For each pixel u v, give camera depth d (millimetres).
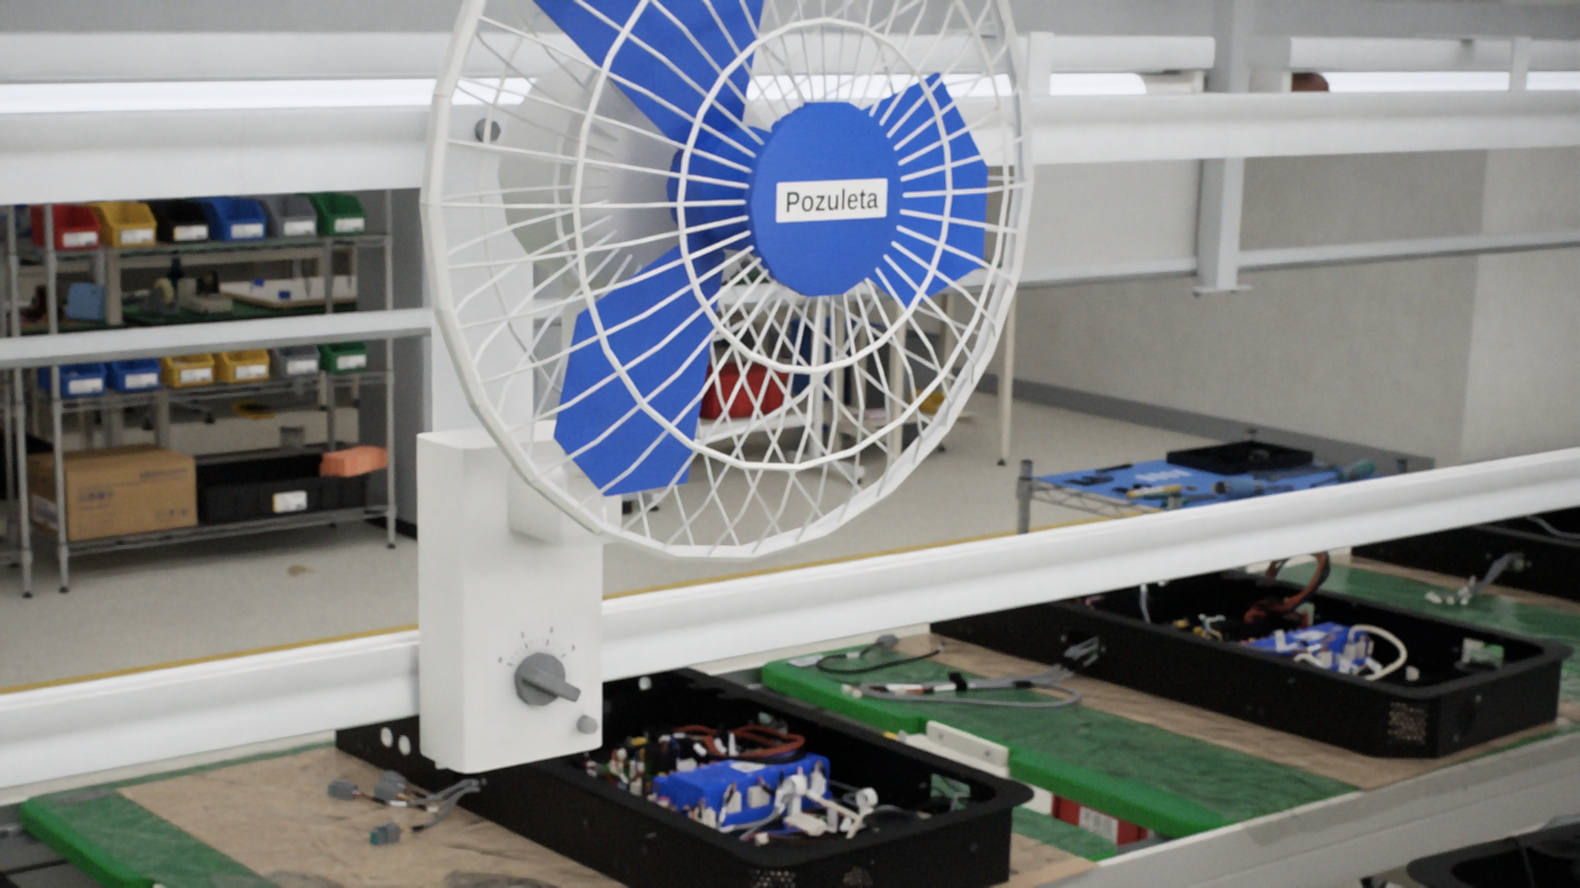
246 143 1197
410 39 1318
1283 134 1636
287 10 2758
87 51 1213
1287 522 1716
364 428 8647
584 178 1108
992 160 1486
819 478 9666
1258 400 10449
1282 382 10332
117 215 7824
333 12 2792
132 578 7871
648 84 1069
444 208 1263
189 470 7897
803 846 3103
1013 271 1193
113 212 7814
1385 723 3490
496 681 1279
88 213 7605
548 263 1169
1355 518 1763
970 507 9168
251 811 3206
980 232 1185
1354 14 3821
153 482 7828
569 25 1043
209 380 7890
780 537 1148
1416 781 3444
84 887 3245
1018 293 11535
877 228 1071
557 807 3051
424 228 1003
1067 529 1617
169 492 7869
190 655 6982
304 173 1217
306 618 7410
